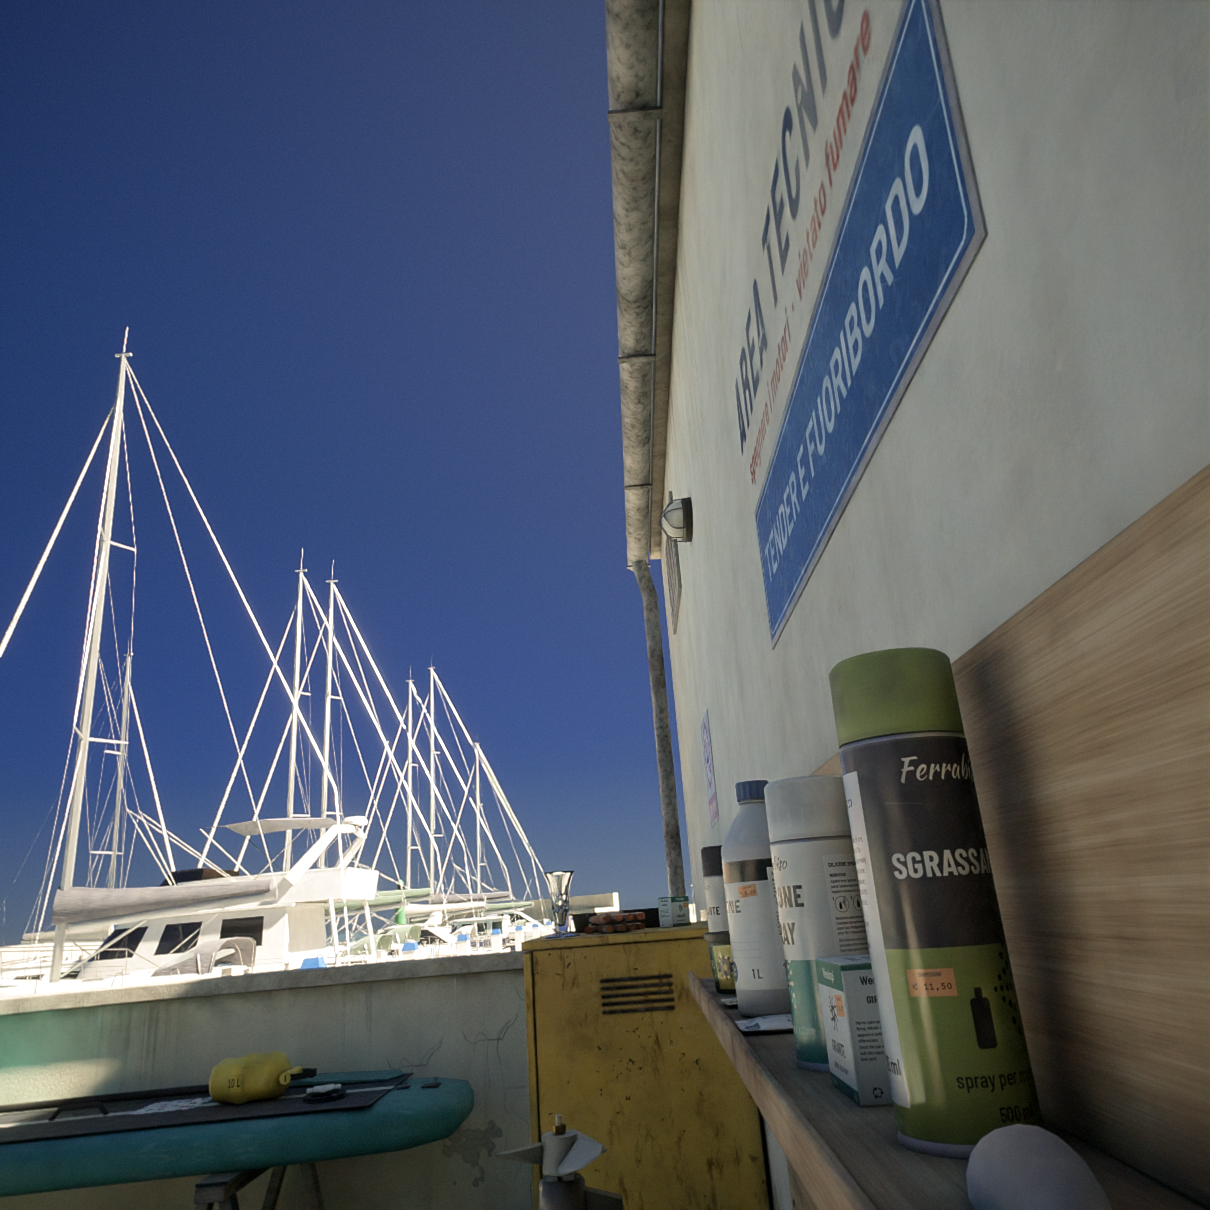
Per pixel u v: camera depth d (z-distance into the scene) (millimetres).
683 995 2162
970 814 488
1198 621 335
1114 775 400
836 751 1050
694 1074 2114
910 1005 465
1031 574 525
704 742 2832
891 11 689
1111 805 405
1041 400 498
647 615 4416
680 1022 2146
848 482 895
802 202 1008
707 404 2047
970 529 608
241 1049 3836
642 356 2810
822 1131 504
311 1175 3589
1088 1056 449
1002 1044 452
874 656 511
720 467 1903
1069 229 458
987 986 459
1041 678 461
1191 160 365
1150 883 381
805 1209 1399
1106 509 442
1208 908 345
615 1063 2126
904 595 757
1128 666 382
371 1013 3856
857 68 776
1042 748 466
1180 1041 371
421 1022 3839
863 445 834
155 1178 3007
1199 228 363
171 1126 3107
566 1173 1330
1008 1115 443
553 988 2176
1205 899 346
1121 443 426
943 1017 456
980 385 575
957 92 579
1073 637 425
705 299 1936
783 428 1196
